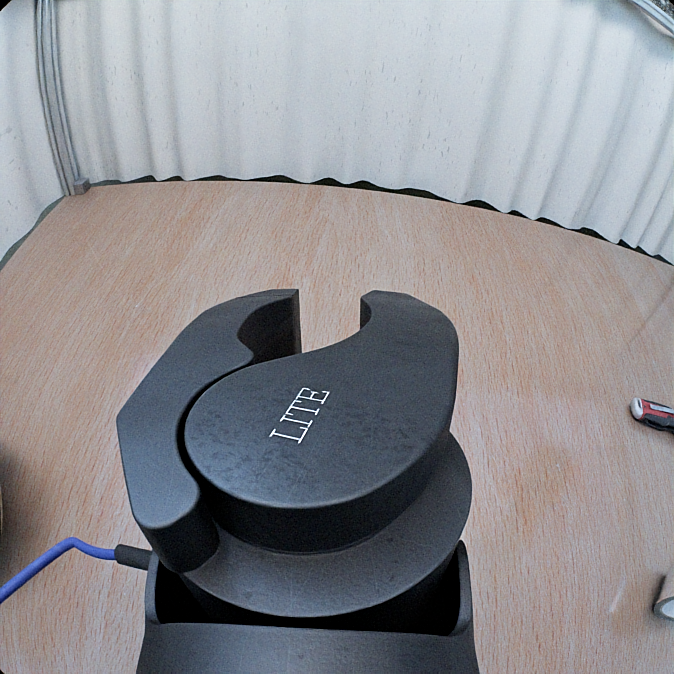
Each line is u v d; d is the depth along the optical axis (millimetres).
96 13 353
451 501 64
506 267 539
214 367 81
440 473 70
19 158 453
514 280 521
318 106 542
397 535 57
